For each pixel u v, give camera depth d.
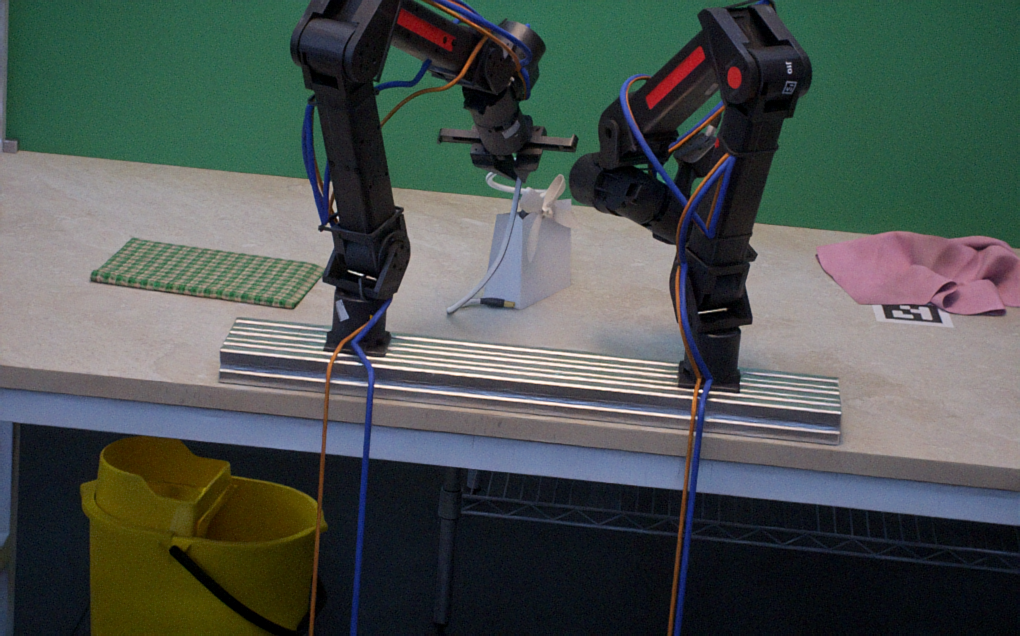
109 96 4.014
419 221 3.881
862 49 3.916
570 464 3.220
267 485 4.342
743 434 3.195
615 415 3.199
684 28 3.924
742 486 3.213
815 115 3.950
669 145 3.353
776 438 3.194
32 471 4.983
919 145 3.952
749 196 3.146
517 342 3.438
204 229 3.767
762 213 3.999
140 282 3.509
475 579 4.698
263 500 4.350
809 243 3.932
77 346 3.299
